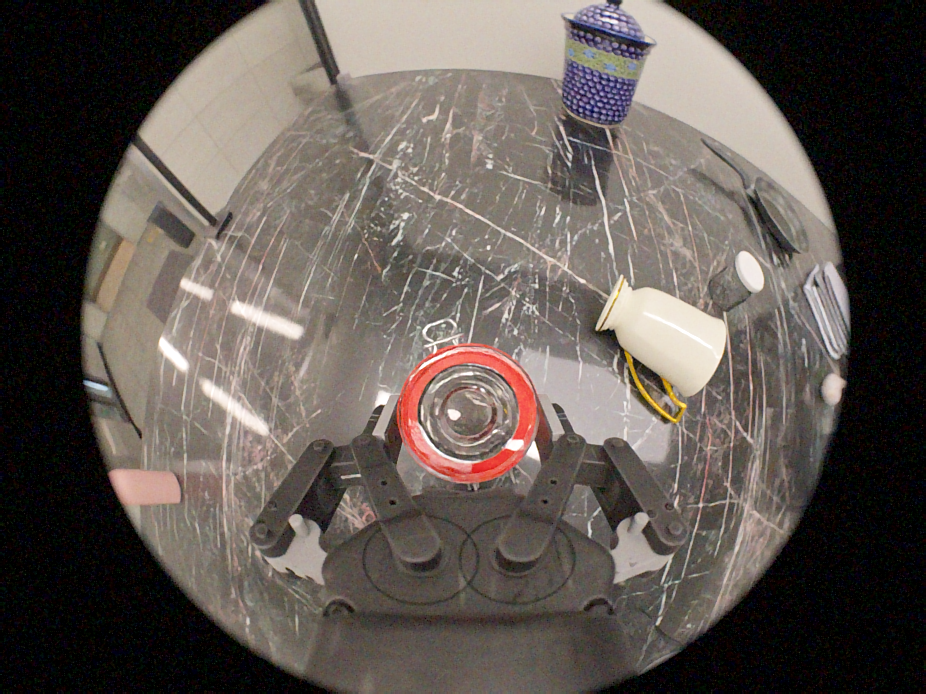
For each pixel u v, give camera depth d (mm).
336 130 457
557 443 109
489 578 57
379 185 384
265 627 182
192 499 251
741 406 247
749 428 236
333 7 317
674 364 220
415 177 383
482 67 503
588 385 278
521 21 350
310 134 467
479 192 364
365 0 311
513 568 57
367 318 318
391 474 88
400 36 430
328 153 430
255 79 602
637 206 345
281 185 417
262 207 404
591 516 236
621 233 332
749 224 331
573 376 282
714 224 332
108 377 1272
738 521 196
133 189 1170
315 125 479
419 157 398
